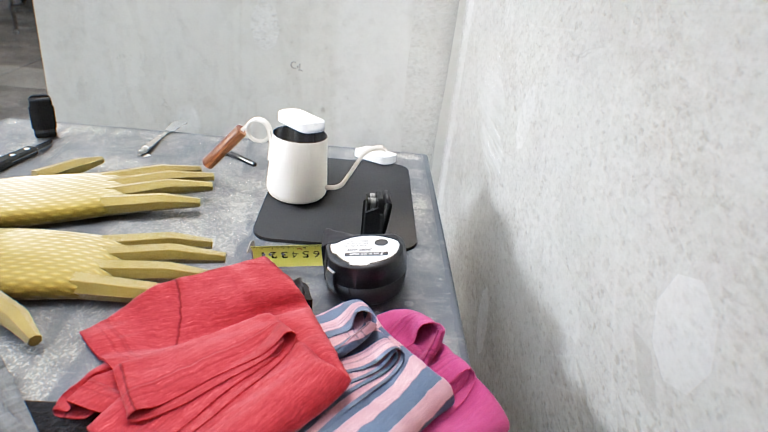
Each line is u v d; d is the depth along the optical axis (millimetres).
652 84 400
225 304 454
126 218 604
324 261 521
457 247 1085
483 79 974
